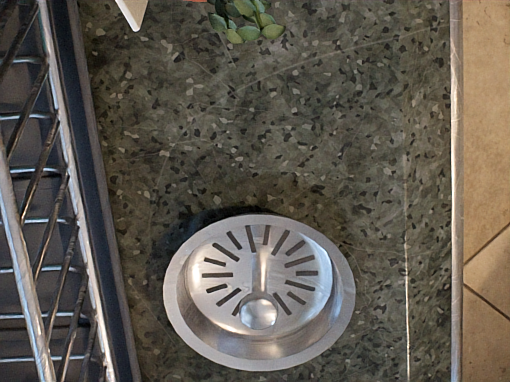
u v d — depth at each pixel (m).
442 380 0.572
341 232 0.519
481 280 1.622
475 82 1.471
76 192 0.479
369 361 0.555
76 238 0.471
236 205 0.514
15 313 0.513
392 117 0.490
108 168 0.506
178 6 0.468
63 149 0.469
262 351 0.536
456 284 0.746
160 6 0.468
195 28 0.473
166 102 0.490
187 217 0.517
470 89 1.477
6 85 0.483
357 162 0.501
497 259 1.604
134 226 0.521
